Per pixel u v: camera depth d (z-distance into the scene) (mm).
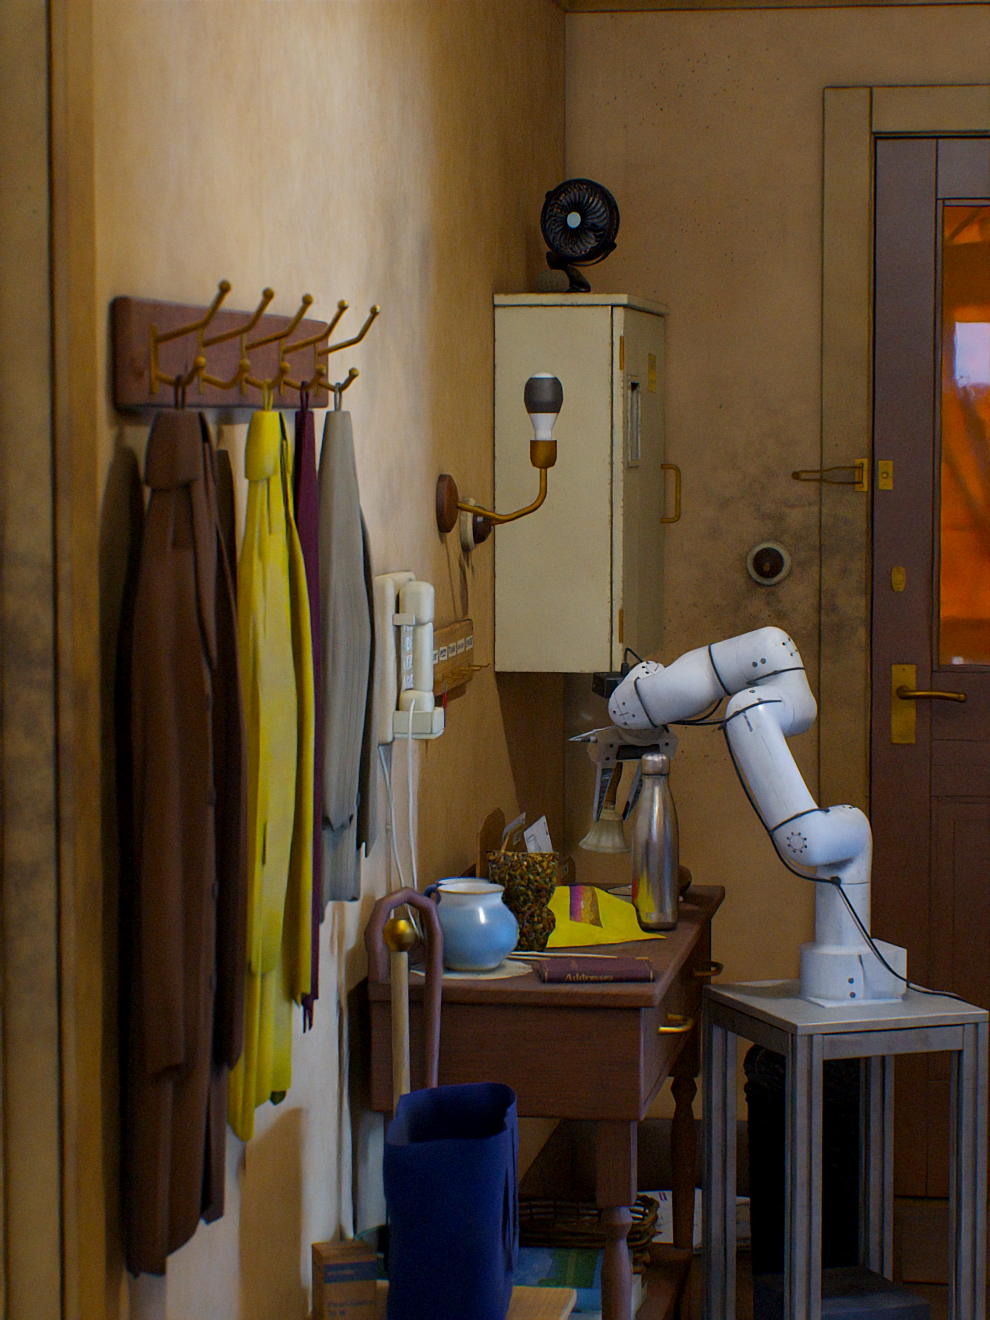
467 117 5199
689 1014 4897
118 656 3239
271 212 3867
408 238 4719
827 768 6282
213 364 3517
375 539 4507
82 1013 3065
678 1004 4739
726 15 6223
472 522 5182
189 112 3486
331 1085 4262
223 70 3630
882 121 6172
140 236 3300
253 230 3779
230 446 3682
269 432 3604
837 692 6268
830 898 4706
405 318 4704
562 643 5496
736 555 6298
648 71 6255
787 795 4628
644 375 5744
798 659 4768
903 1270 5809
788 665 4749
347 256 4300
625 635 5517
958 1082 4663
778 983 4869
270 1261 3927
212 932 3293
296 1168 4062
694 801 6348
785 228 6235
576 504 5474
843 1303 4704
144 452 3325
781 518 6279
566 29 6275
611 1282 4346
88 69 3047
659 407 5982
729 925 6356
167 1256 3265
